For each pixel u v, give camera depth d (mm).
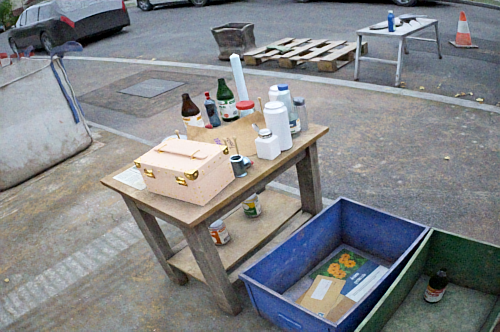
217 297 1290
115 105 3576
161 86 3861
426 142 2209
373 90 3022
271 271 1277
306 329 1100
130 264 1649
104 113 3428
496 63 3350
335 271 1443
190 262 1364
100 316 1384
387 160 2101
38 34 7547
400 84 3072
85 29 7115
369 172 2025
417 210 1697
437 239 1211
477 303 1160
